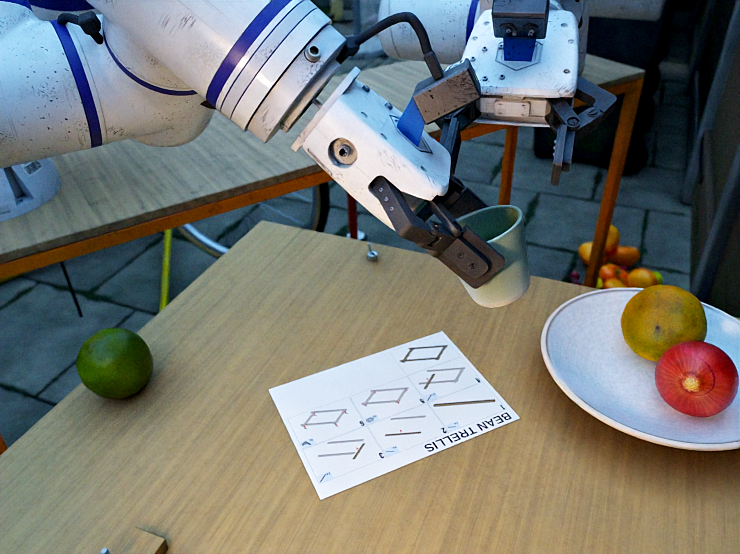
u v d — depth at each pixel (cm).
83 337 204.2
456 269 45.3
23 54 45.0
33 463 58.2
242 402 63.9
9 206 90.3
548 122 54.6
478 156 311.7
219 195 97.0
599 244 165.1
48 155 49.5
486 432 59.9
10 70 44.4
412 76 140.7
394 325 73.4
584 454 57.5
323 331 72.8
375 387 65.1
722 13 298.8
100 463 58.0
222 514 53.3
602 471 55.9
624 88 139.0
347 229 256.3
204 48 39.9
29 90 45.0
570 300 69.2
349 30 524.5
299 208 272.3
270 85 40.3
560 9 55.4
